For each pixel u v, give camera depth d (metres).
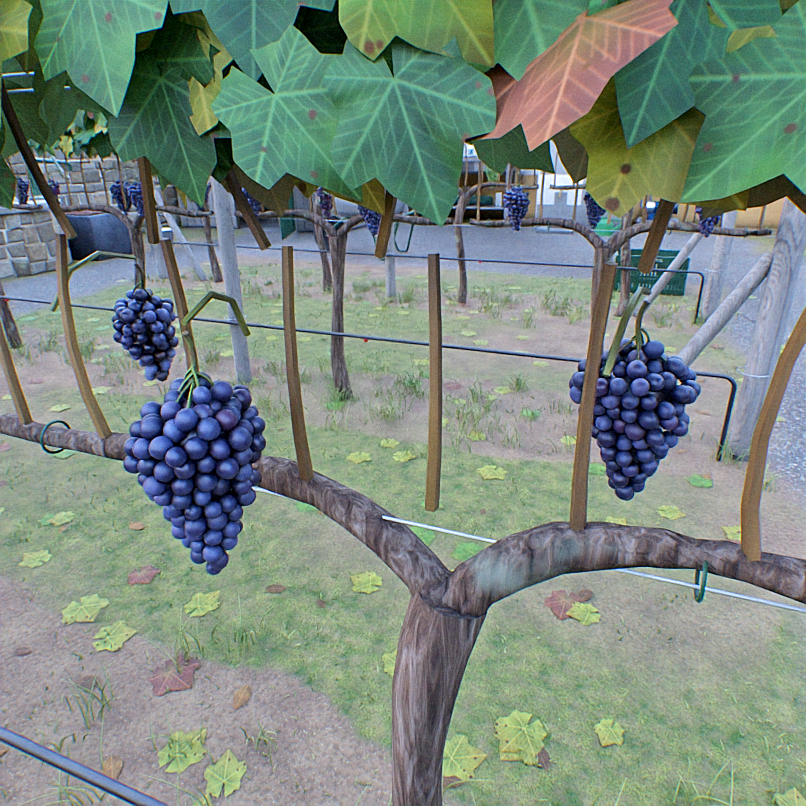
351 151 0.270
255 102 0.283
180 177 0.345
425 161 0.267
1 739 0.830
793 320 3.776
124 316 0.612
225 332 3.702
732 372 2.959
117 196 2.858
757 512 0.387
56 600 1.539
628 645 1.377
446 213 0.272
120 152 0.340
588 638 1.398
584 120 0.287
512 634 1.412
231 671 1.324
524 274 5.171
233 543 0.443
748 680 1.284
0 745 1.164
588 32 0.232
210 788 1.082
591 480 2.040
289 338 0.466
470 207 8.267
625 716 1.208
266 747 1.157
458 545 1.722
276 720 1.210
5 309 3.377
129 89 0.330
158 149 0.339
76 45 0.312
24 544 1.757
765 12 0.245
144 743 1.168
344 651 1.372
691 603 1.498
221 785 1.087
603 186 0.285
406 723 0.532
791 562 0.395
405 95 0.259
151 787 1.088
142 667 1.338
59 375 3.048
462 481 2.048
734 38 0.246
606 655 1.351
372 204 0.381
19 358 3.300
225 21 0.289
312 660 1.349
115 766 1.122
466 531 1.786
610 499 1.934
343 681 1.296
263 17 0.290
